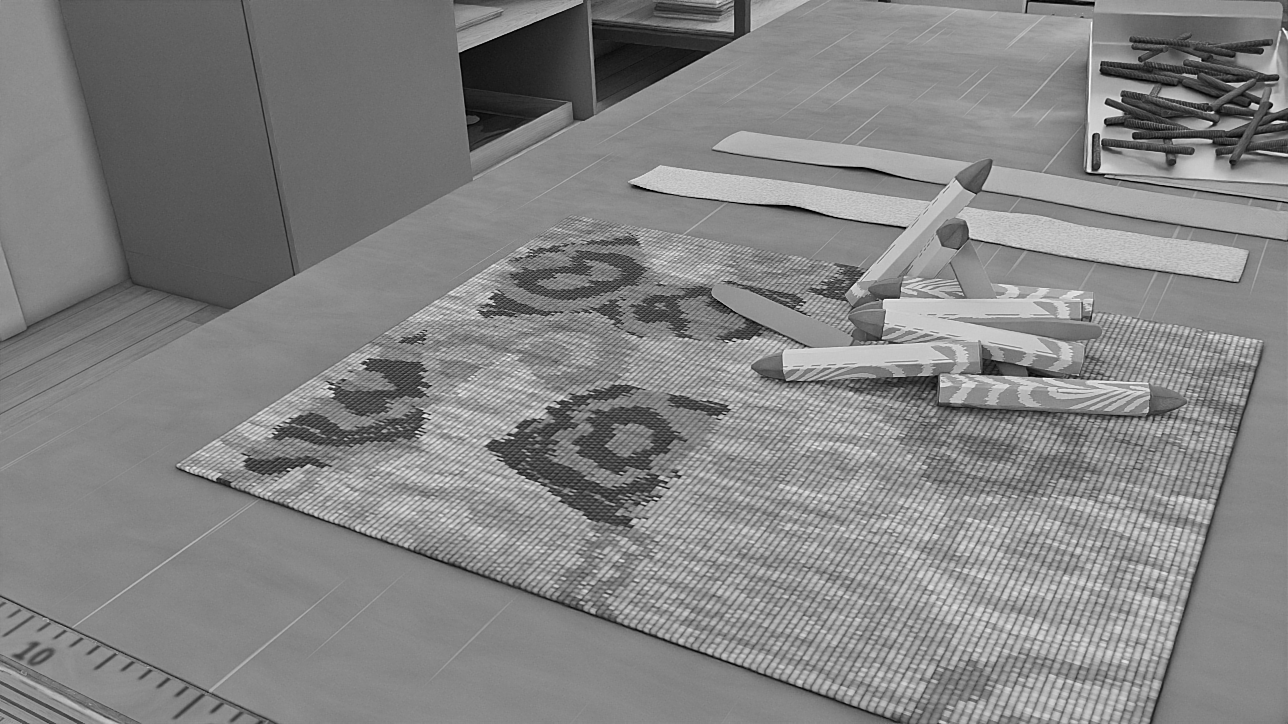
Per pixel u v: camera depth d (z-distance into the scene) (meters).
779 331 0.709
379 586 0.529
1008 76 1.150
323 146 2.694
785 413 0.635
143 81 2.692
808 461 0.595
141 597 0.529
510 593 0.521
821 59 1.227
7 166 2.730
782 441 0.612
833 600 0.505
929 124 1.038
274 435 0.636
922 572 0.519
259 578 0.537
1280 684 0.458
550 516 0.564
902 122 1.045
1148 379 0.650
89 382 2.606
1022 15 1.349
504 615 0.509
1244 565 0.518
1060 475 0.577
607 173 0.965
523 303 0.761
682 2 4.087
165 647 0.500
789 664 0.473
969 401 0.625
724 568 0.526
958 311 0.653
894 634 0.486
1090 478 0.573
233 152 2.647
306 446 0.625
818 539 0.541
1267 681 0.459
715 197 0.906
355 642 0.498
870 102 1.097
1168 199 0.865
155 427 0.653
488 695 0.469
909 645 0.480
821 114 1.073
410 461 0.609
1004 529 0.542
